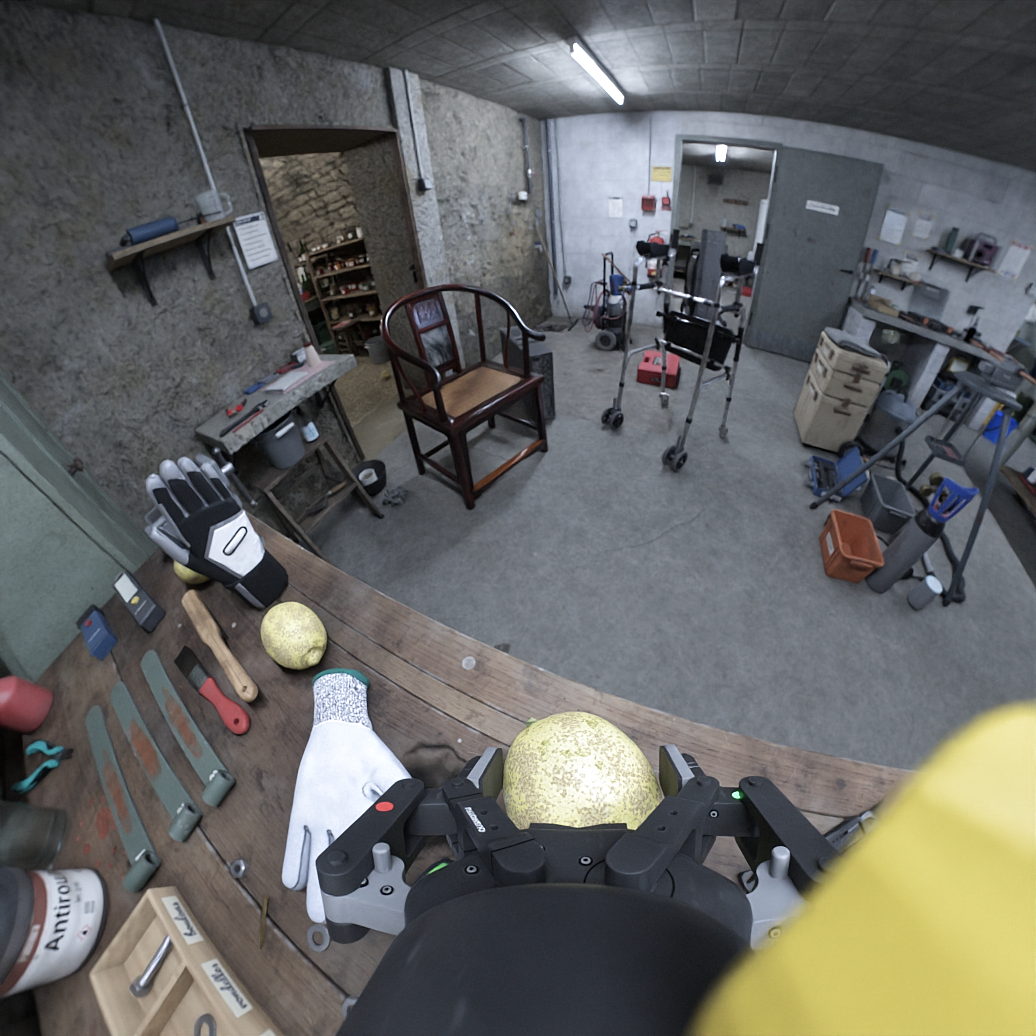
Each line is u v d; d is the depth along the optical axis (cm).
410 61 110.9
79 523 38.4
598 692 33.4
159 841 19.1
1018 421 218.8
